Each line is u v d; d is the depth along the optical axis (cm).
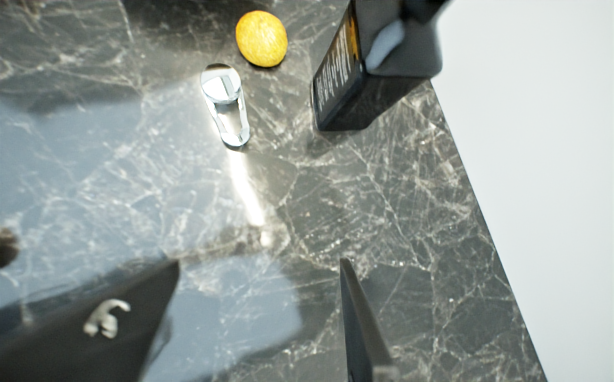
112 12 33.0
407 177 40.4
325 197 37.2
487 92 35.0
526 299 41.1
